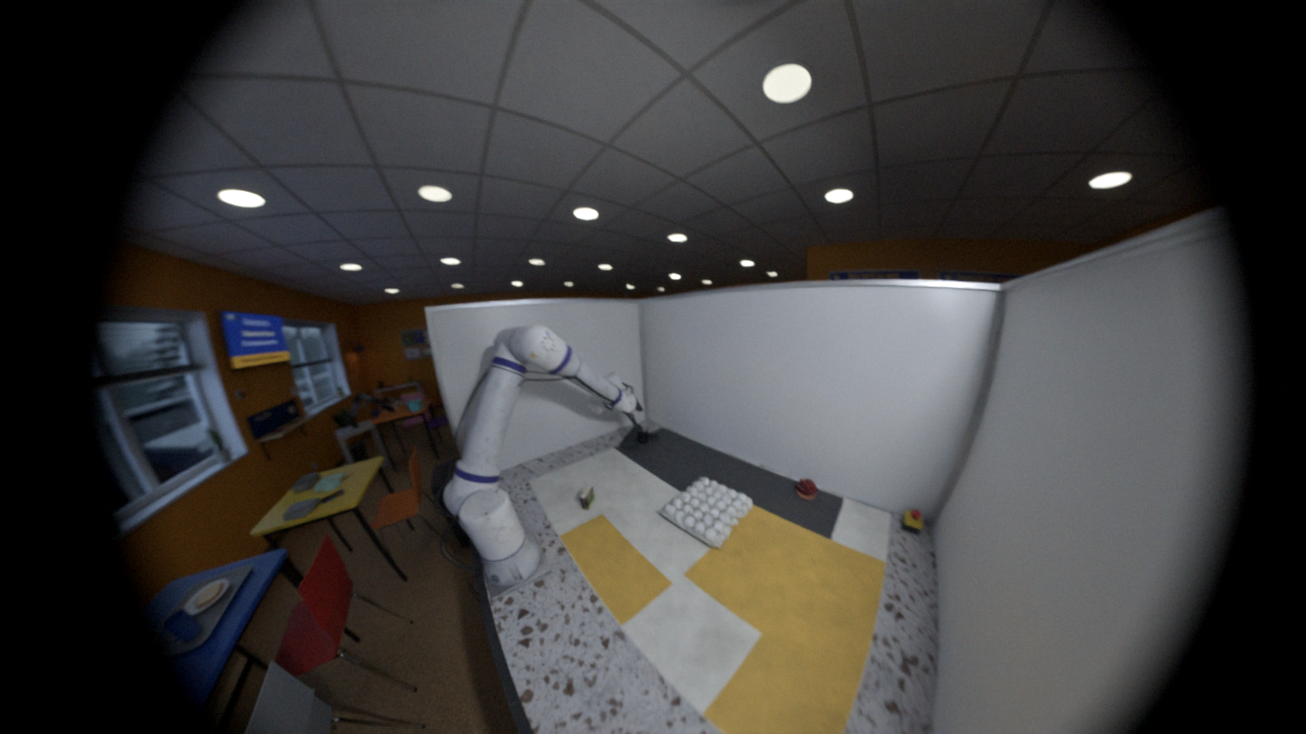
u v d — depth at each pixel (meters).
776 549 0.696
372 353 3.155
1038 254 0.930
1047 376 0.223
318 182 0.449
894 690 0.222
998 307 0.402
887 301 0.671
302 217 0.559
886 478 0.762
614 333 1.572
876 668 0.280
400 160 0.632
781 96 0.629
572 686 0.313
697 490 0.997
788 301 0.949
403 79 0.294
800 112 0.702
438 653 0.597
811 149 0.947
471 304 0.930
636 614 0.508
